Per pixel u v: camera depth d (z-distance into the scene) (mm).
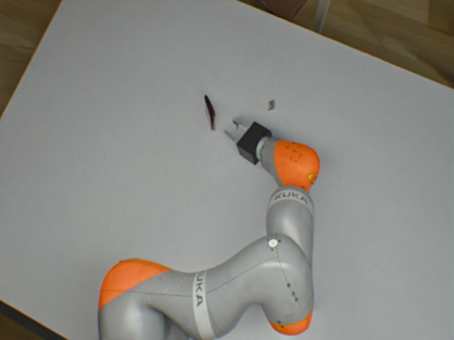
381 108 1633
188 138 1606
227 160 1577
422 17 2725
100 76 1693
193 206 1525
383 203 1519
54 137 1615
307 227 1045
